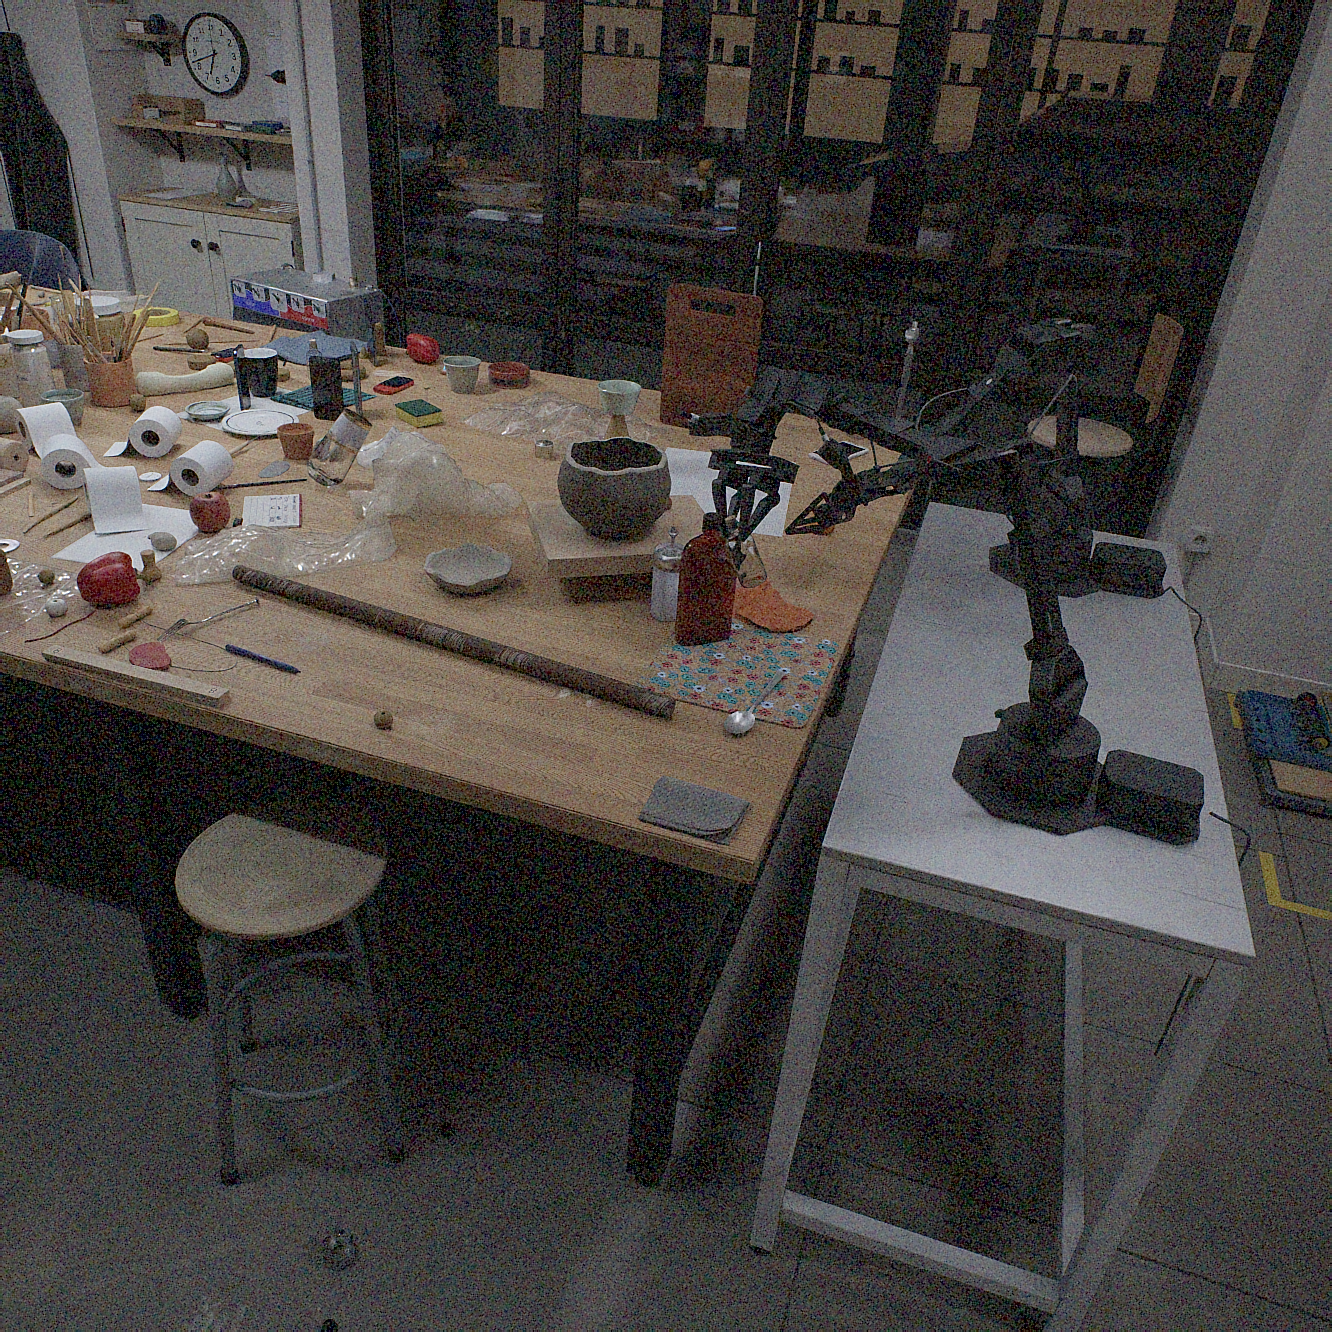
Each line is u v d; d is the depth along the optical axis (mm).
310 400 2613
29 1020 2007
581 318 4111
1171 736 1537
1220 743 3051
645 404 2774
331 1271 1650
